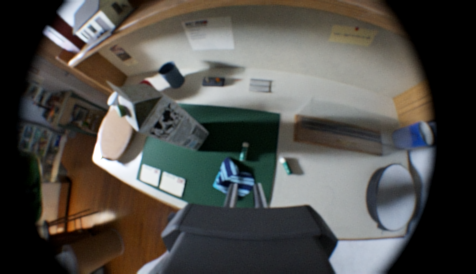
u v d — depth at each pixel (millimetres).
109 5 138
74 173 1675
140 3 196
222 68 423
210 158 336
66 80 733
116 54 385
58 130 2117
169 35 304
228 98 381
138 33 292
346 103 302
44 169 1737
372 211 189
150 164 368
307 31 216
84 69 330
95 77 388
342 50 220
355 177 244
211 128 360
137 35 299
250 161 314
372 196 197
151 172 357
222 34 287
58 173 1875
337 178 257
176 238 59
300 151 298
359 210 216
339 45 212
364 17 77
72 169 1727
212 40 312
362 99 292
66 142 2097
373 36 148
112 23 163
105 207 1301
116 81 499
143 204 1211
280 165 299
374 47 167
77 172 1654
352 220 214
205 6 129
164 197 331
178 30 286
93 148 1682
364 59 209
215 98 390
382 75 217
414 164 192
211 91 401
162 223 1112
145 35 301
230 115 360
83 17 135
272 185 290
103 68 412
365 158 249
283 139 316
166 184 336
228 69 417
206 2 123
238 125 347
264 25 237
